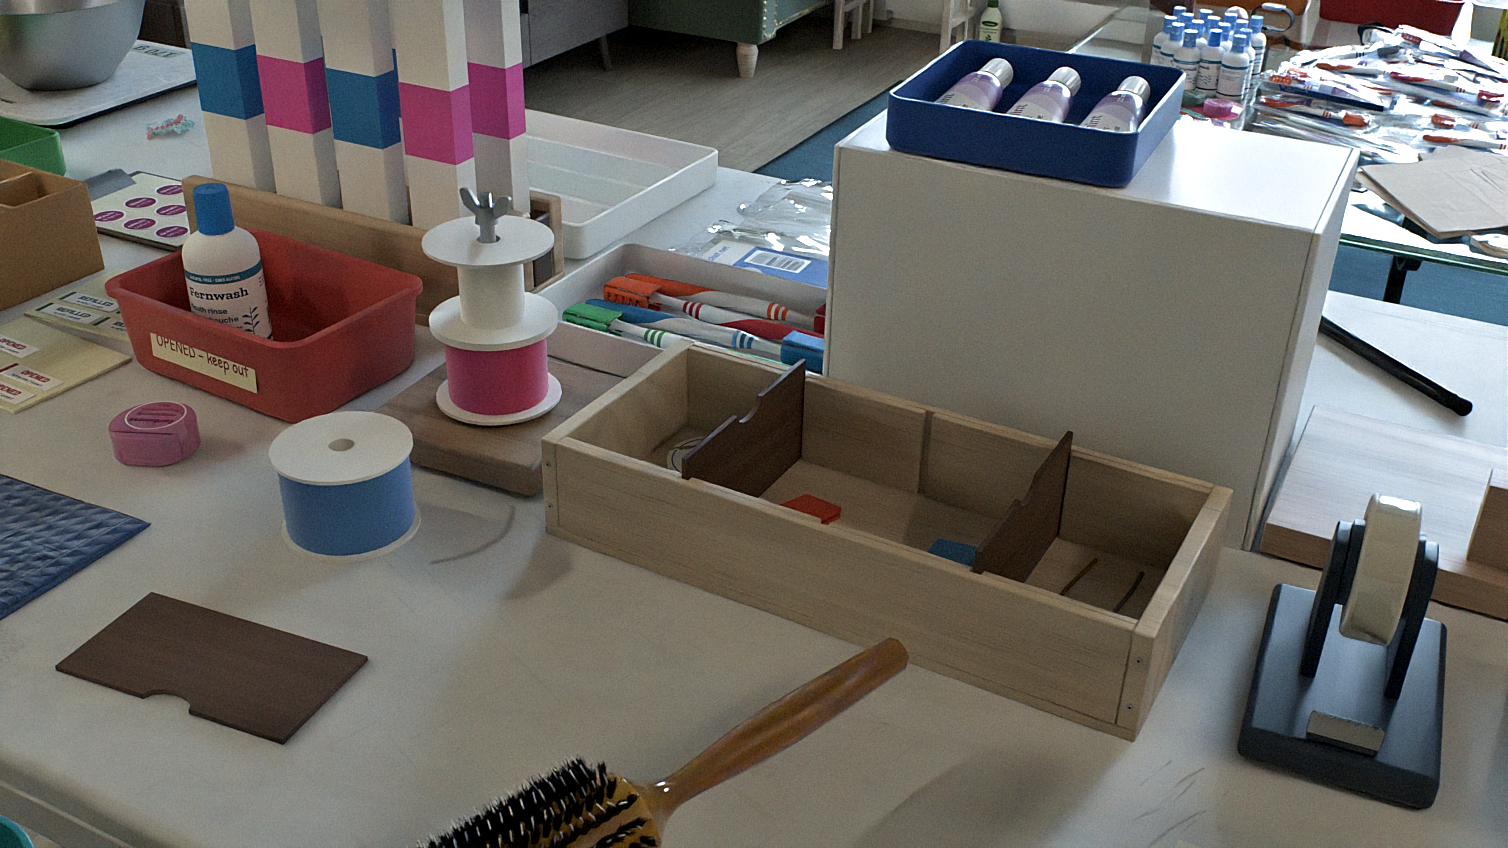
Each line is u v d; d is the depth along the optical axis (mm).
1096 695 607
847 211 752
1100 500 708
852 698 579
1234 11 2801
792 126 3638
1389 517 578
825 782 585
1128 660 592
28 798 590
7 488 755
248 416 830
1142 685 594
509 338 762
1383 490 748
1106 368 724
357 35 877
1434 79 2379
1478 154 2133
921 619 637
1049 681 616
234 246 848
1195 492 681
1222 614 687
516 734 605
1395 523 576
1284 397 690
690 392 808
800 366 759
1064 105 750
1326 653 634
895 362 778
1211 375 700
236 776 581
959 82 770
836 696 573
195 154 1205
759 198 1145
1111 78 788
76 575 695
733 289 966
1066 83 768
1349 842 562
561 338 887
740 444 720
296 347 786
